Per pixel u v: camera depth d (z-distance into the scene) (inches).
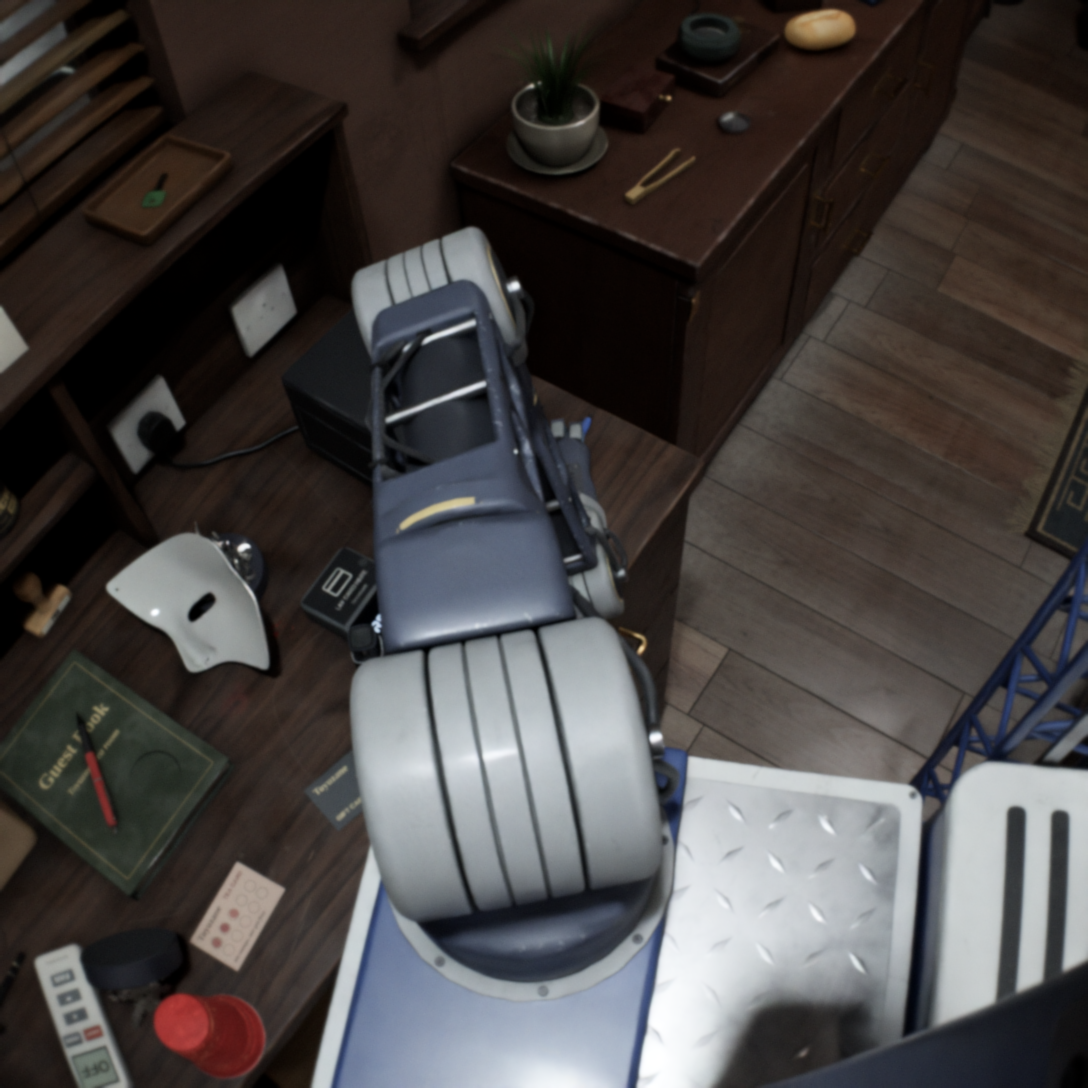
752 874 23.93
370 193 55.82
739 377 75.94
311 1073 52.29
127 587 40.76
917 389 87.75
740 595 78.10
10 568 37.71
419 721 16.04
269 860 37.52
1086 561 19.42
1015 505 81.18
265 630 42.66
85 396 44.14
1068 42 118.45
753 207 57.91
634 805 15.82
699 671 75.01
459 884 15.96
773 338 79.36
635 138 60.71
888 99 70.98
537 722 15.95
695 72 62.14
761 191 57.96
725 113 61.32
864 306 93.00
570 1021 20.91
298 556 44.47
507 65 60.56
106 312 35.73
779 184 62.07
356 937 23.52
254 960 35.50
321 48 46.75
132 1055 33.44
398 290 26.44
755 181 58.30
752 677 74.57
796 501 82.25
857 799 24.76
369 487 46.19
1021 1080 4.77
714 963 22.86
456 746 15.81
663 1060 21.72
